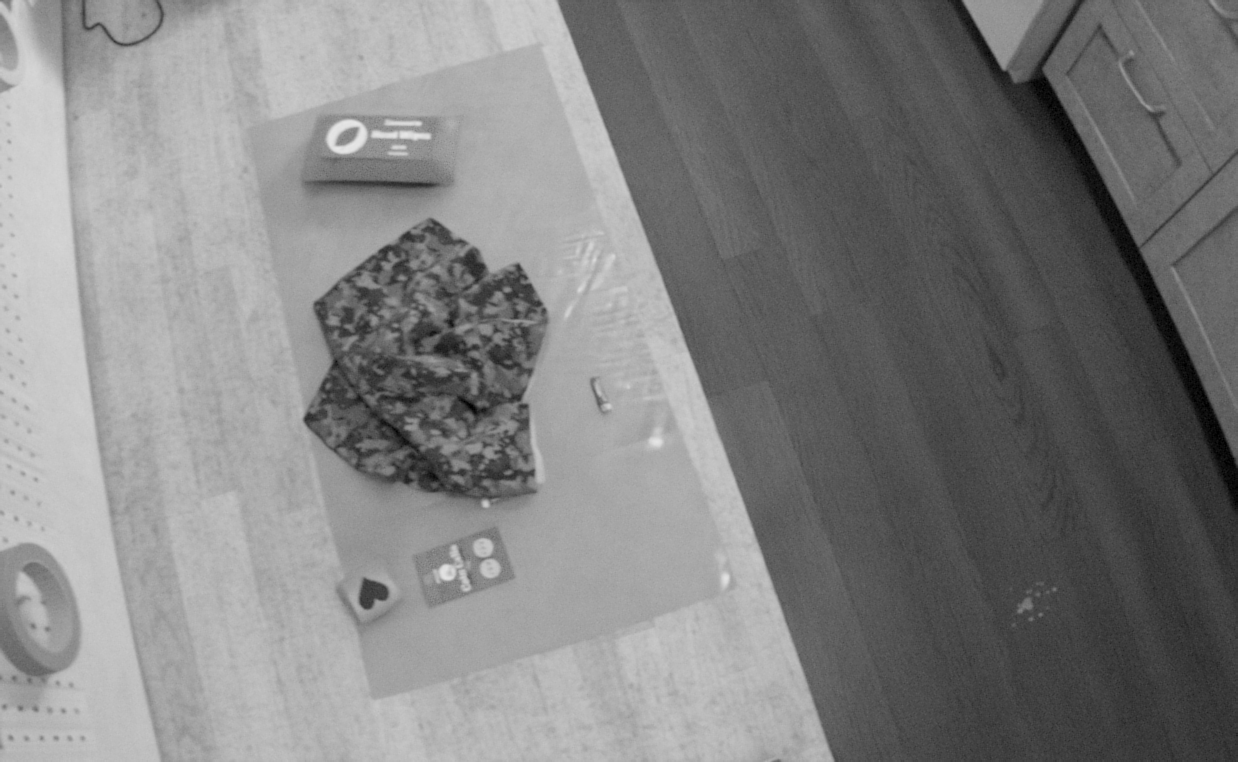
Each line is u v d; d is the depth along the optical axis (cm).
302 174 123.3
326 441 112.4
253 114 126.3
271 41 130.0
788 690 104.7
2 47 96.2
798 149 211.3
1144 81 174.0
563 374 115.3
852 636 180.4
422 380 110.2
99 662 95.4
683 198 207.4
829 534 186.2
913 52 219.7
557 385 114.9
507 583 108.1
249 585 107.7
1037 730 174.6
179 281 119.0
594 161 123.9
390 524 109.8
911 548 185.4
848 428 192.5
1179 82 164.1
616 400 114.4
